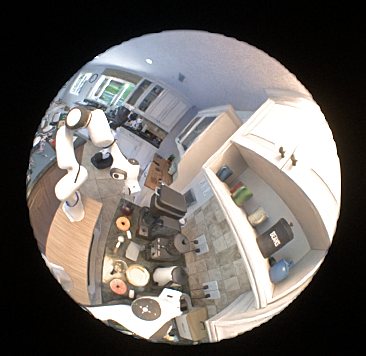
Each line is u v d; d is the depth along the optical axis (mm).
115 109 1768
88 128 228
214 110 1001
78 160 761
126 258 437
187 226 917
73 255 208
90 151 1643
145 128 2358
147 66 759
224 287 351
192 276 564
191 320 168
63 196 198
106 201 1389
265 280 120
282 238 182
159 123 2206
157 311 73
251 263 186
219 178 591
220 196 422
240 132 483
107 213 1274
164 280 371
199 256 638
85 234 387
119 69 829
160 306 90
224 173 572
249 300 132
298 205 192
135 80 1353
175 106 1972
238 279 332
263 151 317
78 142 598
